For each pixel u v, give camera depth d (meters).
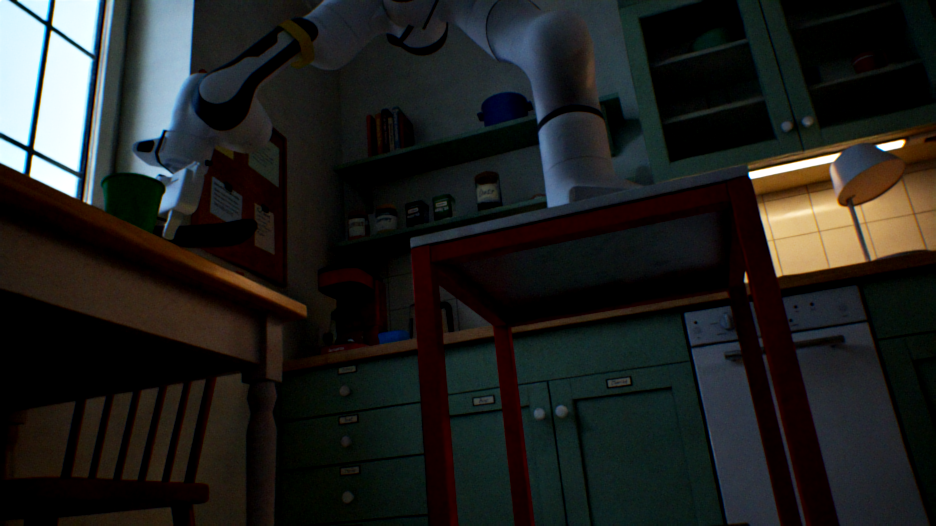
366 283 2.451
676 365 1.925
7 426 1.310
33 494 0.857
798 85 2.321
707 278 1.192
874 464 1.694
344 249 2.899
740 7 2.482
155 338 0.950
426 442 0.869
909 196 2.380
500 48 1.208
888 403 1.723
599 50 2.972
